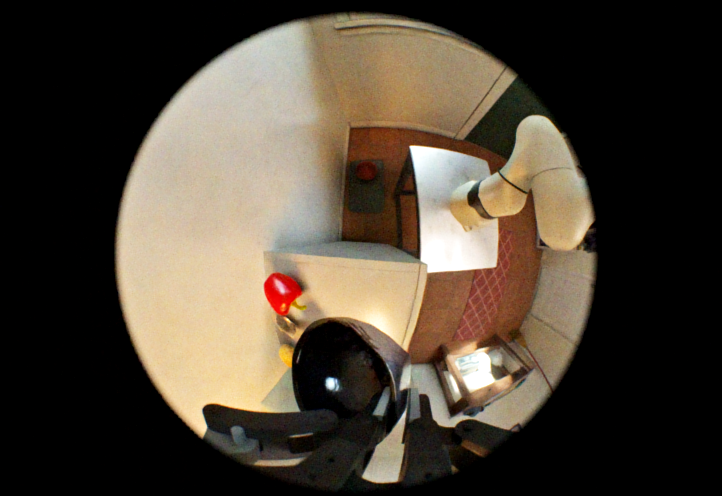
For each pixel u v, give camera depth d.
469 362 0.740
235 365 0.156
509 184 0.123
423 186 0.371
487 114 0.304
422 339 1.093
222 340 0.148
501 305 0.884
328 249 0.394
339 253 0.317
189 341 0.072
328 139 0.584
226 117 0.083
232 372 0.138
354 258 0.256
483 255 0.359
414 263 0.235
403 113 0.664
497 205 0.177
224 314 0.171
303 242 0.521
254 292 0.270
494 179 0.160
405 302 0.247
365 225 1.045
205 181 0.111
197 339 0.091
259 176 0.243
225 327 0.166
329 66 0.249
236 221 0.207
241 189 0.202
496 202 0.175
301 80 0.191
